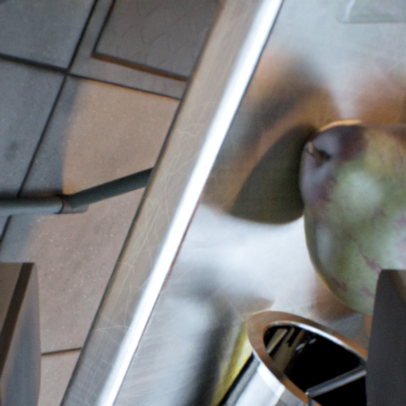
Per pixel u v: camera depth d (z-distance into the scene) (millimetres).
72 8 1068
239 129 330
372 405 146
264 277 411
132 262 348
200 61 323
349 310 522
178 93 1312
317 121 372
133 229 347
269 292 424
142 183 1149
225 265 377
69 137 1183
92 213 1306
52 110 1140
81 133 1197
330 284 376
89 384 366
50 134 1153
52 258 1290
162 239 340
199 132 326
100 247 1365
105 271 1408
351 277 366
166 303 356
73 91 1143
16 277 135
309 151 353
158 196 339
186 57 1280
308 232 383
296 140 367
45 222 1236
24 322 131
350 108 389
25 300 131
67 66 1113
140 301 349
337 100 376
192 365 402
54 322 1376
